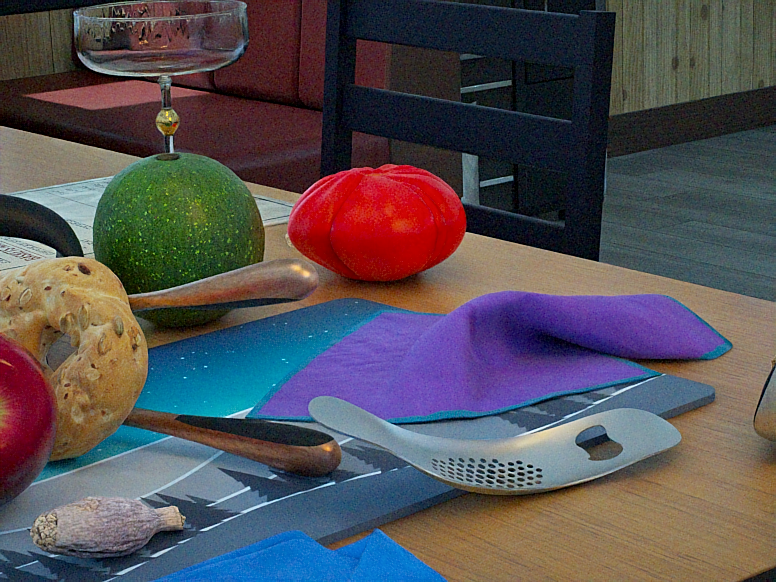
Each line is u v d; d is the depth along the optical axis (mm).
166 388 944
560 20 1640
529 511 778
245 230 1044
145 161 1050
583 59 1610
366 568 665
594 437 851
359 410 778
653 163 5377
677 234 4524
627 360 958
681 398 900
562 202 4644
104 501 728
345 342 1007
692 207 4804
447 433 863
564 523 764
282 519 768
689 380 926
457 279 1150
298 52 3652
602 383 922
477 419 881
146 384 952
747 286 4038
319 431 812
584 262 1180
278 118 3562
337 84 1902
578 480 803
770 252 4320
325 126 1922
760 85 5855
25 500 799
